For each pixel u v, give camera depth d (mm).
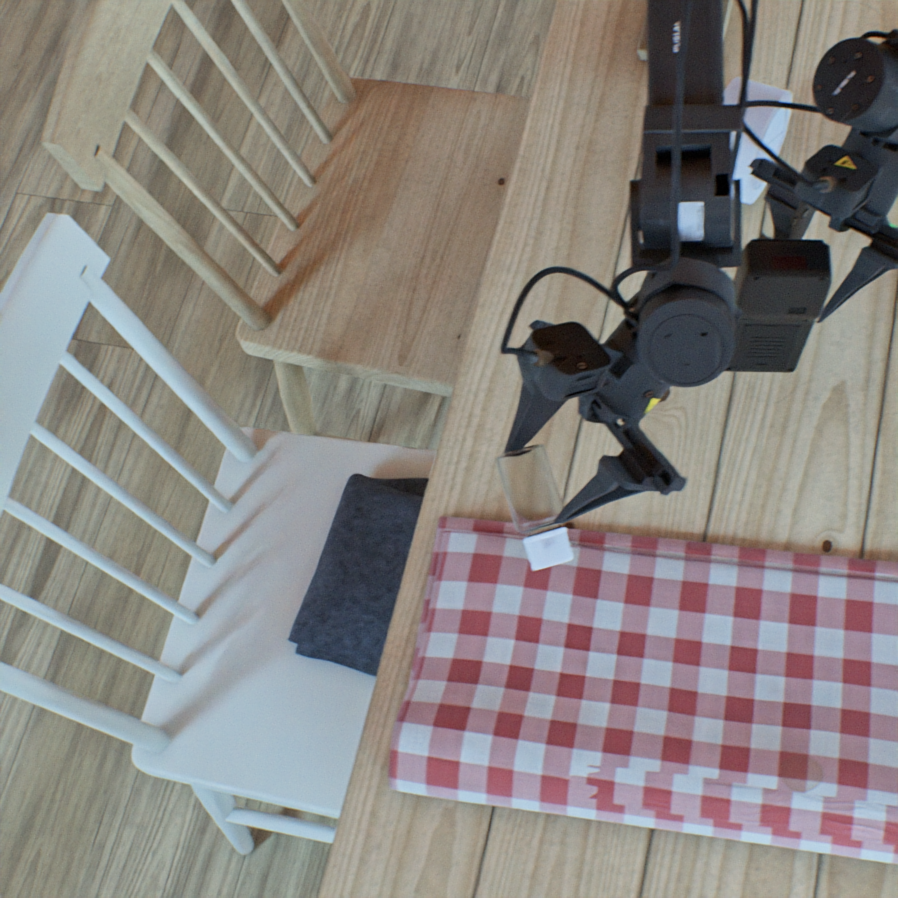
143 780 2010
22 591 2166
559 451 1298
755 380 1296
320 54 1813
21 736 2067
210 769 1529
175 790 1997
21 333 1326
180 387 1550
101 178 1463
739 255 982
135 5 1497
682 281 940
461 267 1747
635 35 1484
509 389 1333
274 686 1557
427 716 1176
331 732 1525
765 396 1288
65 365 1404
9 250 2446
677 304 929
